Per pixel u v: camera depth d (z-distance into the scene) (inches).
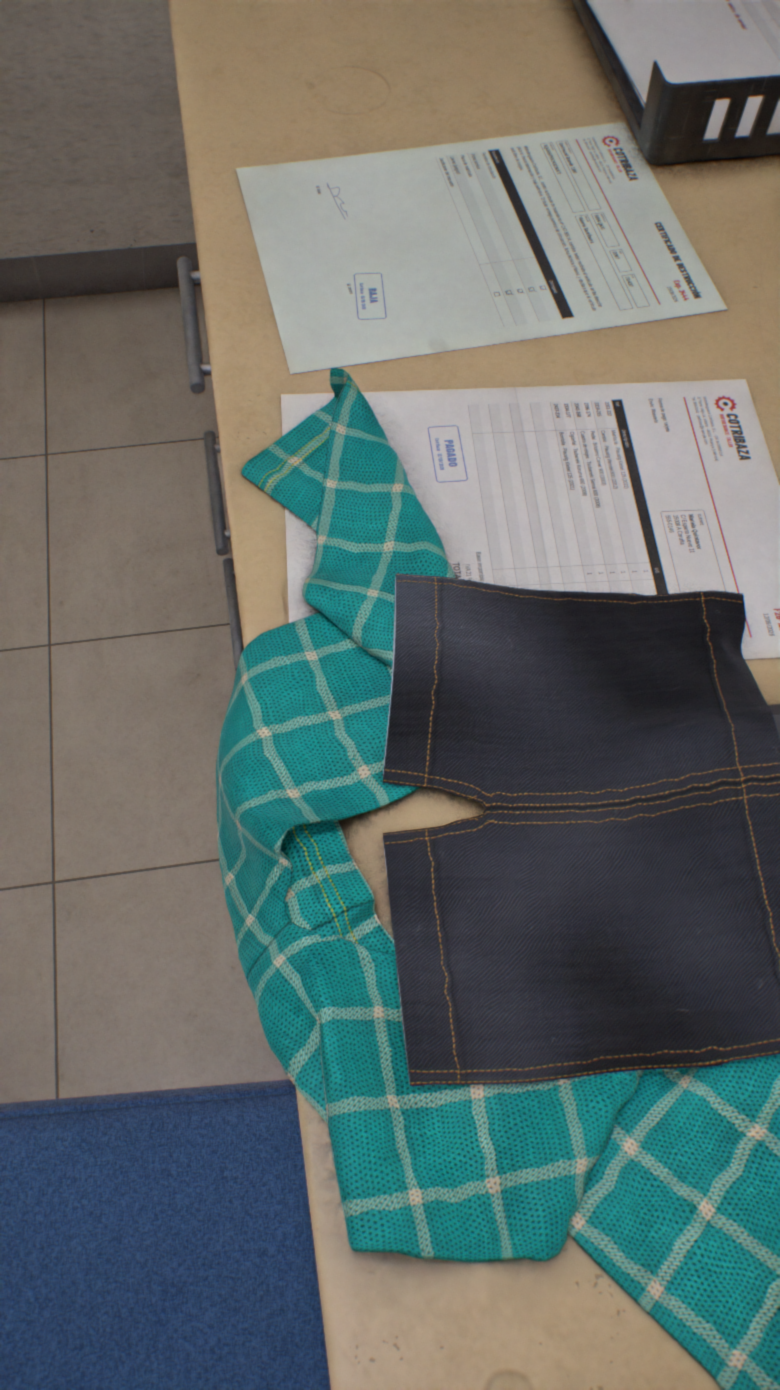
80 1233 28.81
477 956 21.38
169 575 61.71
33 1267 28.48
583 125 34.56
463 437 28.08
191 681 58.40
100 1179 29.49
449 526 26.67
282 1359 27.51
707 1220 19.24
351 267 31.09
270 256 31.26
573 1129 19.30
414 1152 19.39
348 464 26.82
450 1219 18.99
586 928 21.70
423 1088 20.04
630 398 28.86
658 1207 19.32
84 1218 28.99
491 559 26.21
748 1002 20.42
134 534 63.06
